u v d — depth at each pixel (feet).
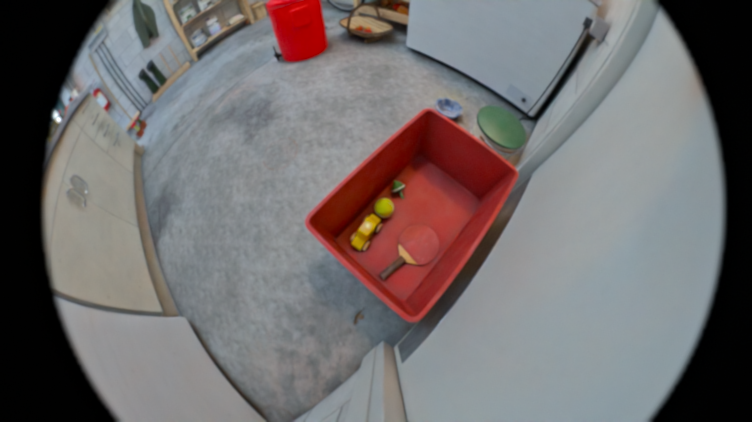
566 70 2.523
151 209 2.462
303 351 1.892
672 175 0.173
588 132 0.978
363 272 1.831
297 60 3.629
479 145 1.926
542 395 0.284
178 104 3.577
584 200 0.724
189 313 1.908
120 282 0.944
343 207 1.993
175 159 2.852
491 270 1.365
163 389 0.596
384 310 2.088
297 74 3.494
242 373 1.700
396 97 3.172
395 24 4.384
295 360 1.844
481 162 2.067
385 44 3.882
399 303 1.768
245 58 4.017
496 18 2.025
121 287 0.924
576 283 0.494
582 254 0.551
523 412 0.283
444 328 1.299
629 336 0.165
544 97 2.511
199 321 1.889
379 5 4.205
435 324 1.504
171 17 2.238
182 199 2.535
